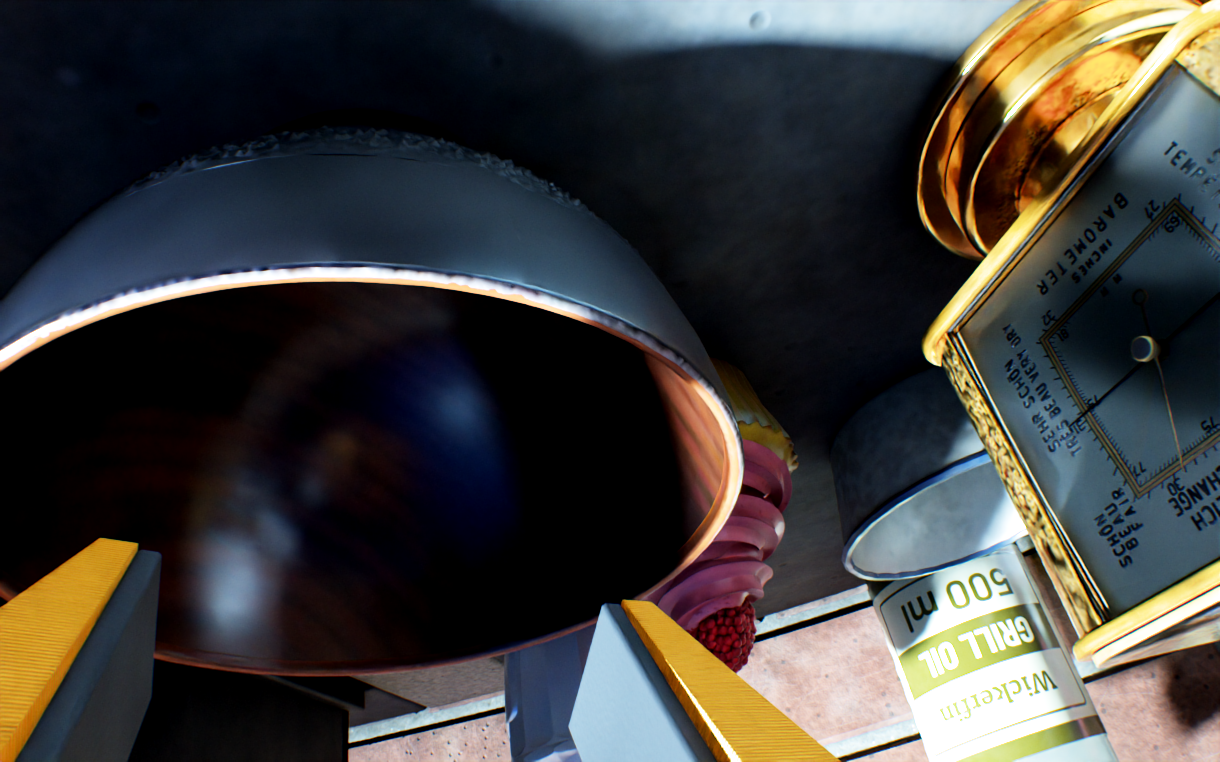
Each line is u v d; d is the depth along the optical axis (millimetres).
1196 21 103
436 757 445
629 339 87
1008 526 276
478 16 127
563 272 83
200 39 119
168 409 141
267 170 81
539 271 81
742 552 193
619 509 156
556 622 160
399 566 169
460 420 172
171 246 71
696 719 56
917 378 241
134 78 121
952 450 219
